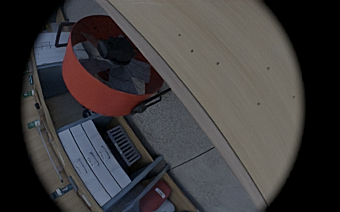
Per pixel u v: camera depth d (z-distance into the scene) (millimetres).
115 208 1232
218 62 156
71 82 580
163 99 1210
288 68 108
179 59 185
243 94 149
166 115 1239
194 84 183
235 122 164
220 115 173
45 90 1275
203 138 1089
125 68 865
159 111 1271
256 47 124
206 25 150
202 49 163
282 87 118
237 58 142
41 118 848
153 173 1600
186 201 1251
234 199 1049
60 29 536
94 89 560
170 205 1354
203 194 1249
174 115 1190
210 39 153
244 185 174
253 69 134
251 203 948
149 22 193
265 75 127
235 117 162
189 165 1247
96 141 1050
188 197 1386
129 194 1437
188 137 1170
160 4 173
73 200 999
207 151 1101
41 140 1101
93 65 683
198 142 1126
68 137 906
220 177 1085
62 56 1259
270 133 138
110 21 832
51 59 1137
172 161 1357
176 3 160
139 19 201
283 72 113
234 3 121
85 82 540
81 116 1615
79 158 851
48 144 1140
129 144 1442
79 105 1677
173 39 181
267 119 137
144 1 185
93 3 1426
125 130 1422
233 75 150
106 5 235
